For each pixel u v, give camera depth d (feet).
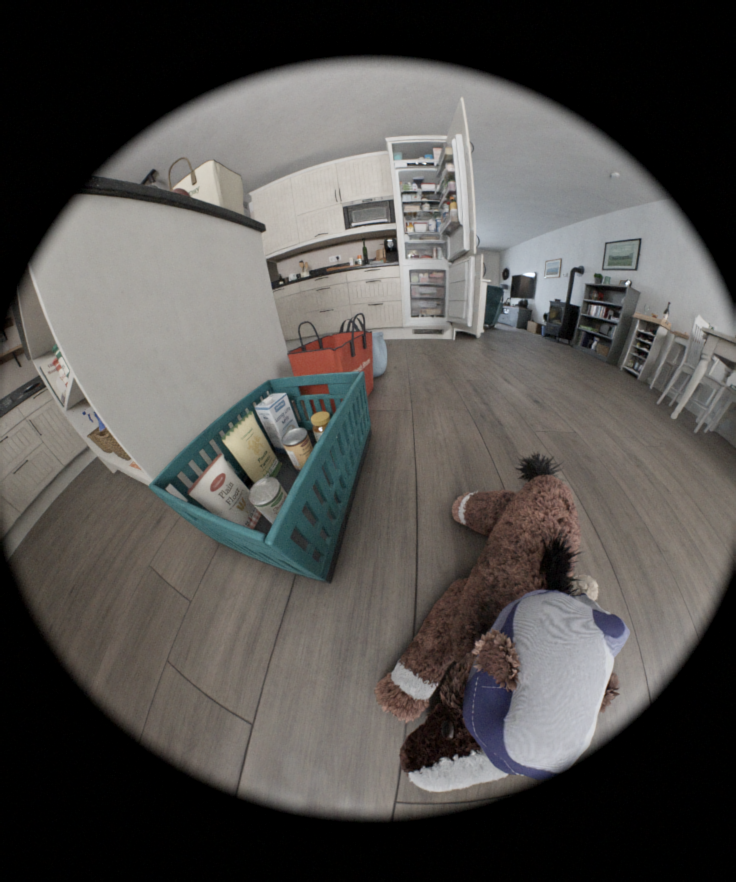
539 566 0.447
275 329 2.451
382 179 3.306
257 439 1.493
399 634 0.734
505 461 1.635
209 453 1.219
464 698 0.190
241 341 1.847
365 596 0.926
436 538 1.179
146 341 0.802
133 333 0.683
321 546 0.894
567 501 0.569
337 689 0.500
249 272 1.674
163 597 0.737
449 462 1.725
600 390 2.788
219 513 1.031
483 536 1.125
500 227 7.700
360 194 3.774
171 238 0.645
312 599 0.915
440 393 2.866
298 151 2.186
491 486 1.443
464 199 2.470
